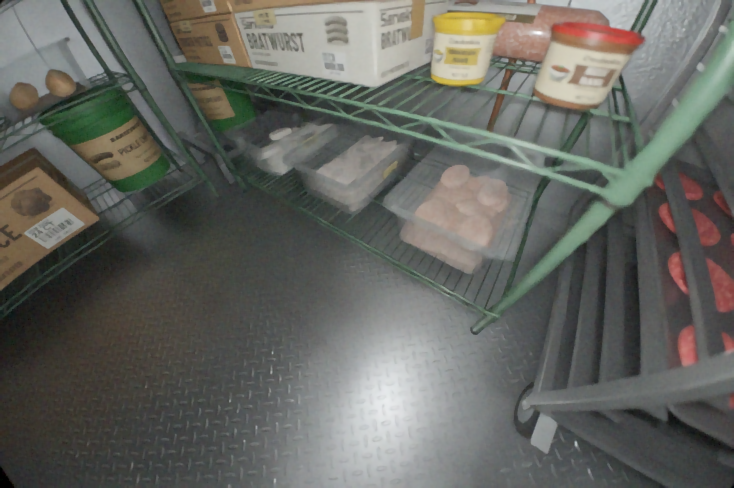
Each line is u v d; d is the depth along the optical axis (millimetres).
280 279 786
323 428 513
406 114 314
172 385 579
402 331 652
